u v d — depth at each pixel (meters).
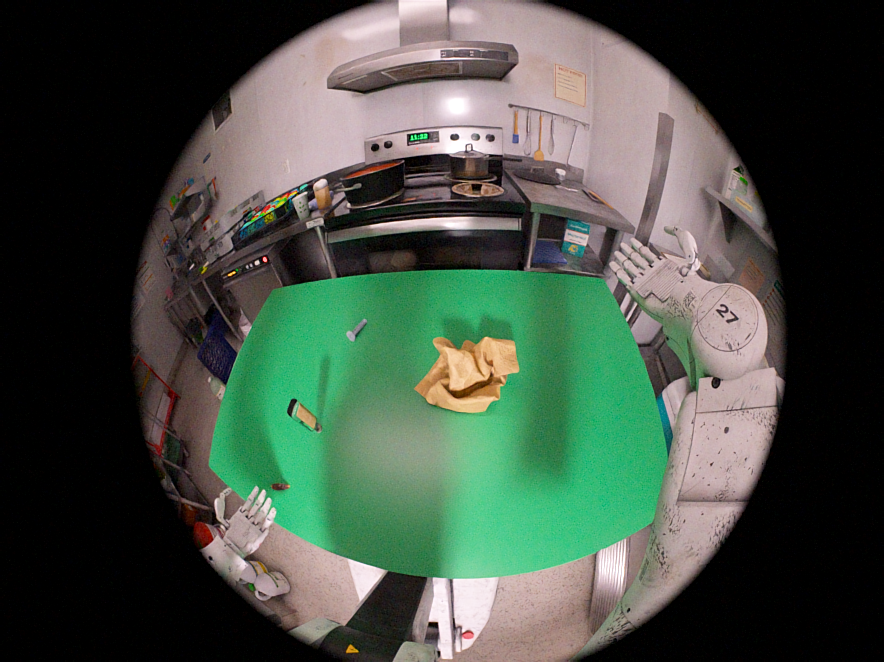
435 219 0.690
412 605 0.201
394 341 0.591
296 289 0.763
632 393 0.469
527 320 0.627
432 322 0.628
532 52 0.411
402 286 0.724
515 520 0.328
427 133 0.860
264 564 0.393
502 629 0.367
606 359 0.539
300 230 0.740
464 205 0.699
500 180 0.875
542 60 0.446
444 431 0.450
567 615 0.354
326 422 0.450
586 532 0.282
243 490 0.279
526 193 0.759
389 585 0.267
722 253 0.425
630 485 0.324
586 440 0.415
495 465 0.403
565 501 0.339
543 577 0.583
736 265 0.334
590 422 0.439
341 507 0.332
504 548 0.291
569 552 0.260
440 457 0.416
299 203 0.670
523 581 0.587
